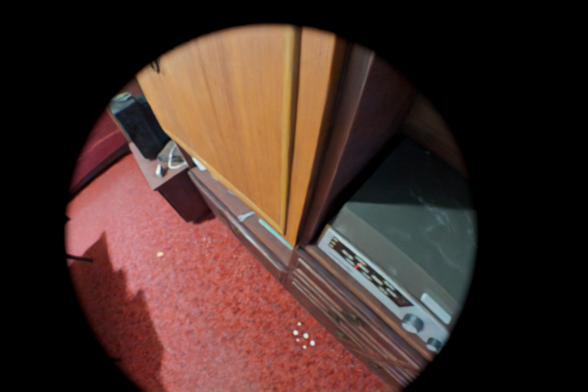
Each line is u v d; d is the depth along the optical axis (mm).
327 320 671
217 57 146
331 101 115
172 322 960
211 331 938
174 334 923
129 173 1740
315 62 91
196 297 1042
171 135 610
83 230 1356
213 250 1205
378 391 711
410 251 223
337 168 172
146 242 1257
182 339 910
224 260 1165
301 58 95
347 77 98
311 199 245
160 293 1054
